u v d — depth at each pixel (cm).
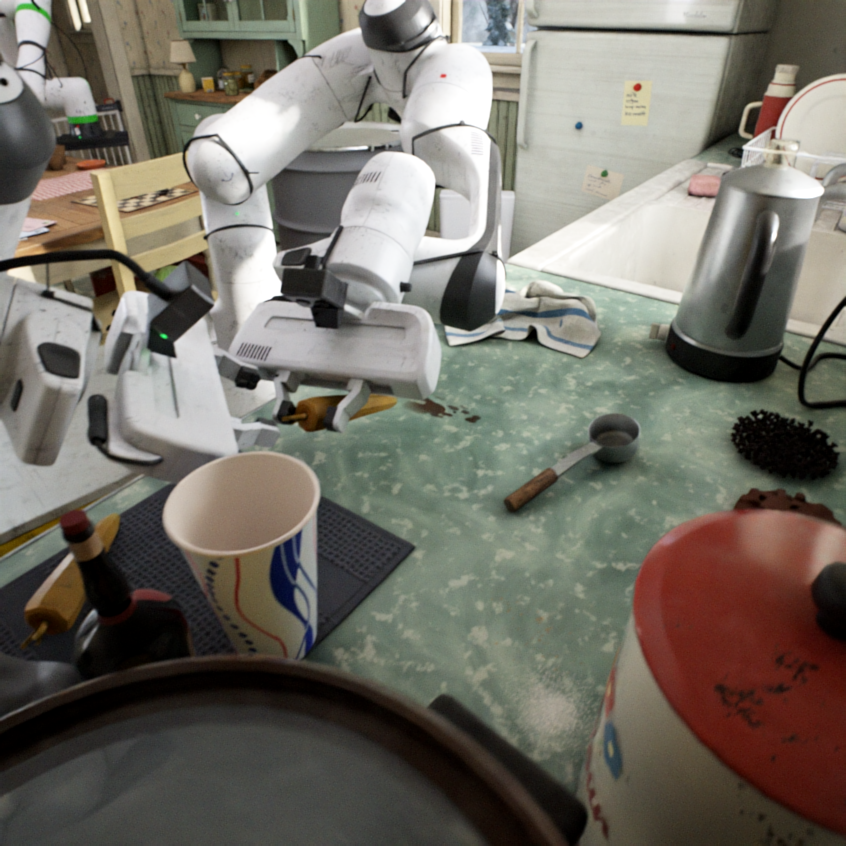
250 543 41.6
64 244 170.8
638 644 22.4
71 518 29.1
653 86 198.4
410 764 19.1
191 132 386.2
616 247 126.5
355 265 54.7
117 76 434.9
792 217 61.7
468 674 40.4
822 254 122.4
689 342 72.5
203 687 21.2
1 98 33.3
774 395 69.4
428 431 63.6
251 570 32.9
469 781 18.6
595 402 68.2
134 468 38.2
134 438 37.2
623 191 220.6
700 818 20.4
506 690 39.5
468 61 76.7
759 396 69.3
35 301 37.2
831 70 222.2
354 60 87.3
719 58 183.9
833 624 20.5
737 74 202.1
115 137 283.1
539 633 43.1
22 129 34.5
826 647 20.3
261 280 101.8
